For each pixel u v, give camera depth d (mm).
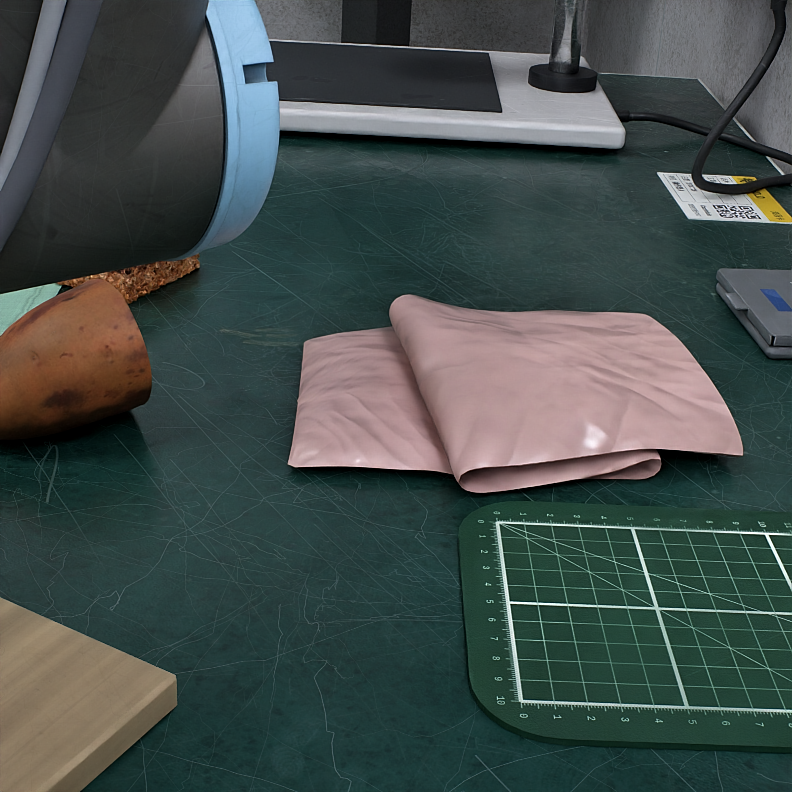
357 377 546
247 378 571
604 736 367
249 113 323
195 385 563
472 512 474
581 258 734
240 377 572
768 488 506
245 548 449
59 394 489
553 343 549
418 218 784
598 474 496
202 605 418
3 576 427
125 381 501
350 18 1748
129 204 313
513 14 2087
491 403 501
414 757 359
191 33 305
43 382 487
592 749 365
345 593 428
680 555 454
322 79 1003
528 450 487
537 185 859
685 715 377
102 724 346
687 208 827
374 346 570
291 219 771
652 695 384
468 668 393
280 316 636
